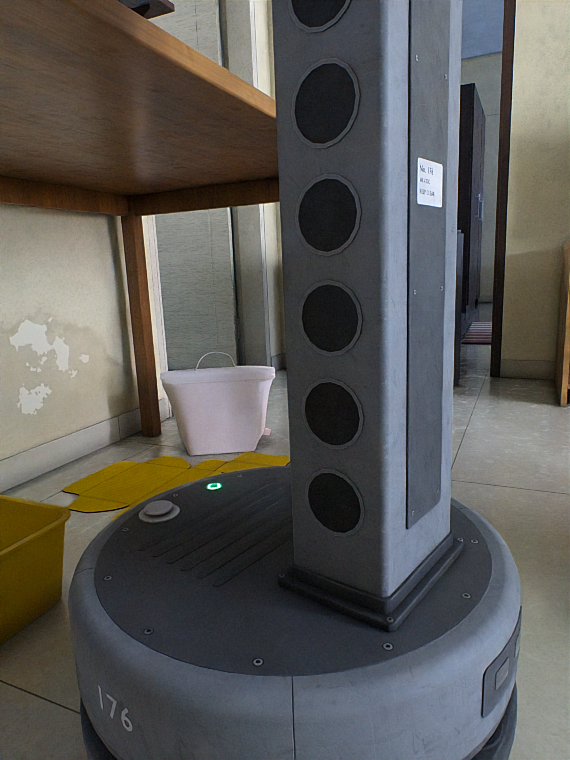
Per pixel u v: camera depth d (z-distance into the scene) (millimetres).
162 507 620
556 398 1914
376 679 364
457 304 2107
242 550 533
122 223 1539
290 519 595
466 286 5241
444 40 399
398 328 389
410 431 417
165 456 1469
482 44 5683
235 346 2596
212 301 2592
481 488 1182
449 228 446
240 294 2566
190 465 1401
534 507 1081
